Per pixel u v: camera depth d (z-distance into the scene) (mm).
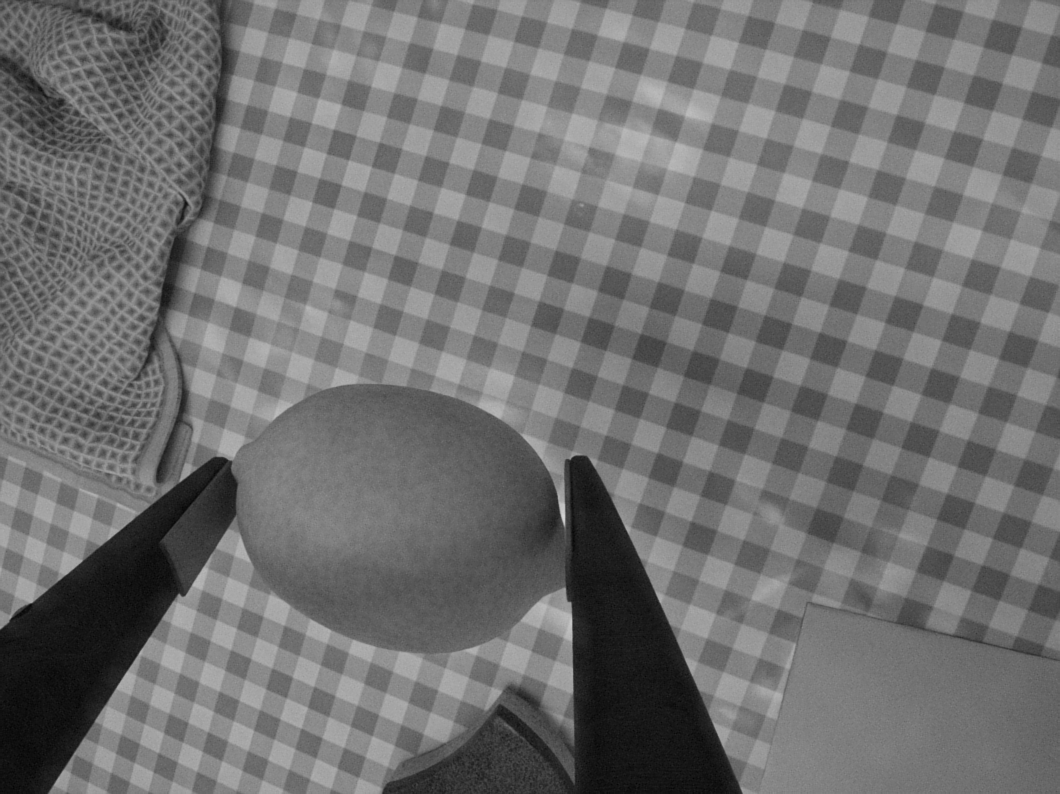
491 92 322
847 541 304
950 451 295
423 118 328
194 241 351
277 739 356
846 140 296
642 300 314
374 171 333
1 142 328
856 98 295
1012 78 284
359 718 348
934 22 288
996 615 295
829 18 295
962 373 293
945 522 297
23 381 332
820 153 298
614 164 314
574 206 318
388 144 331
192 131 325
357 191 335
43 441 334
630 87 311
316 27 335
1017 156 285
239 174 345
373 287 336
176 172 322
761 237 304
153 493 359
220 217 348
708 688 317
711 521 314
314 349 343
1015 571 292
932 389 295
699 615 316
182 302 354
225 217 348
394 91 330
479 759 309
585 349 320
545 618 329
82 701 92
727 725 317
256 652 356
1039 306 286
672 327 313
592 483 122
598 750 74
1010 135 285
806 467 306
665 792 69
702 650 317
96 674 95
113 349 339
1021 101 284
